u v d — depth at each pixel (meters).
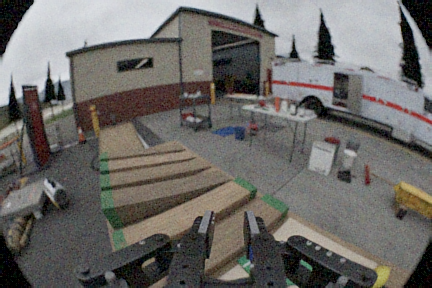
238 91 13.965
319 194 1.629
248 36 8.399
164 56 6.018
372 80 2.945
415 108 1.764
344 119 5.280
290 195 1.694
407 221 0.692
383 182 1.504
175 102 7.088
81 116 4.586
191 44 6.551
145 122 5.211
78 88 4.174
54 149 3.284
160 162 0.680
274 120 4.807
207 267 0.260
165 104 6.815
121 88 5.365
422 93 1.408
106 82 4.879
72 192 1.644
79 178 2.000
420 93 1.432
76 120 4.477
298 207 1.498
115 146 2.996
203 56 7.155
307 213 1.395
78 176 2.051
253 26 8.075
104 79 4.783
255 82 12.590
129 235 0.320
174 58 6.328
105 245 1.030
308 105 5.369
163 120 5.279
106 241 1.075
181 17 5.704
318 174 2.015
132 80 5.546
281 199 1.652
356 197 1.423
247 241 0.089
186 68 6.853
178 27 6.127
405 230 0.619
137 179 0.513
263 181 1.997
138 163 0.633
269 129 3.949
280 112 2.360
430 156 1.560
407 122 2.163
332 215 1.286
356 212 1.213
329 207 1.401
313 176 1.986
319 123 4.549
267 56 9.958
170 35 6.934
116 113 5.546
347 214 1.234
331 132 3.719
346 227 1.087
